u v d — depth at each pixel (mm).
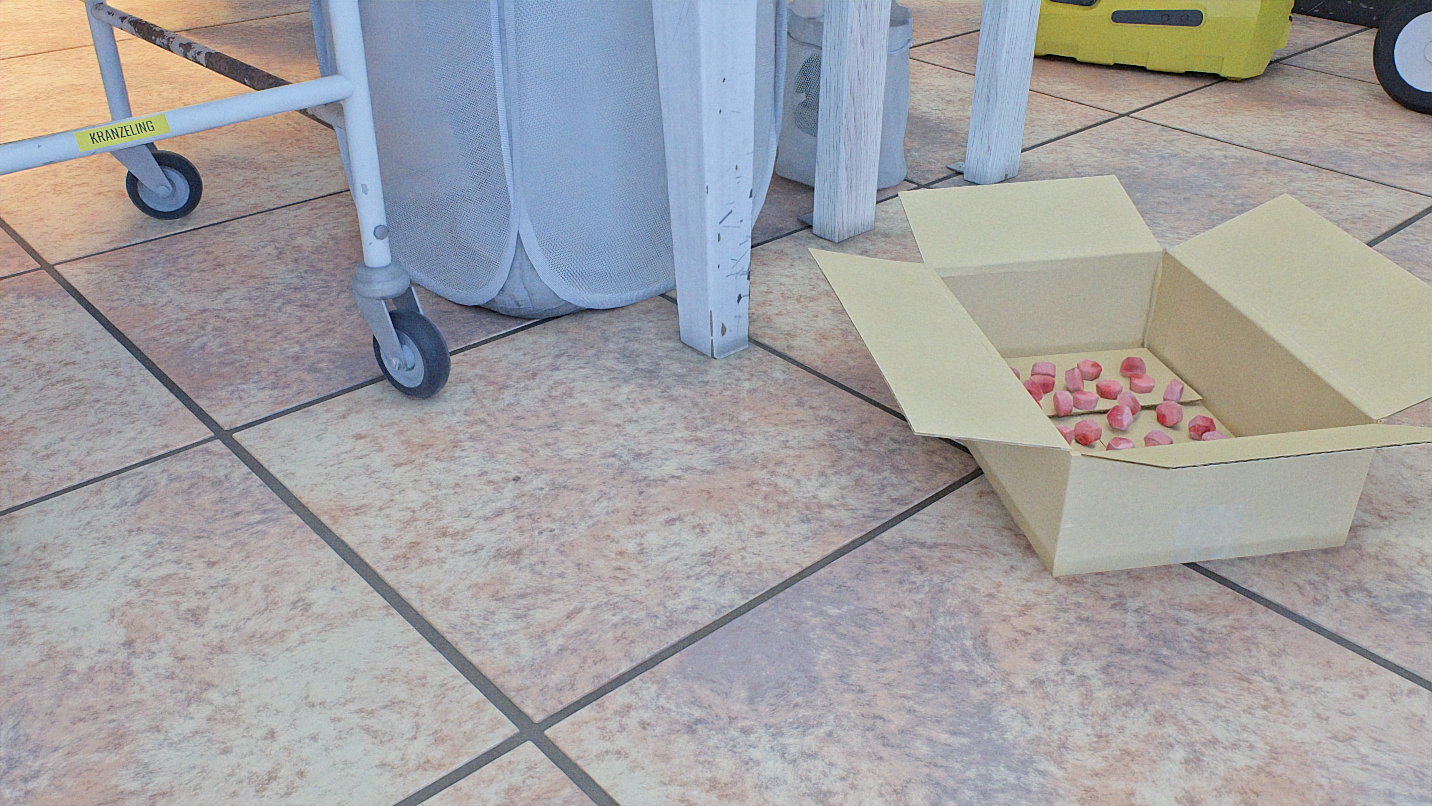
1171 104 1860
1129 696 779
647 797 706
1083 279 1127
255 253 1357
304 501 954
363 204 1016
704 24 993
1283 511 887
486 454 1013
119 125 858
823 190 1379
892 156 1538
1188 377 1105
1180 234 1425
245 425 1052
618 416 1066
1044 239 1131
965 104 1851
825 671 796
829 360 1157
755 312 1242
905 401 839
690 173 1073
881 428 1053
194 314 1228
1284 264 1040
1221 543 892
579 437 1036
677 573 881
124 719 755
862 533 925
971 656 810
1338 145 1703
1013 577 881
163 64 2000
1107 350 1170
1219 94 1906
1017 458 922
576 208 1163
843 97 1312
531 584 869
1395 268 982
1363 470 881
